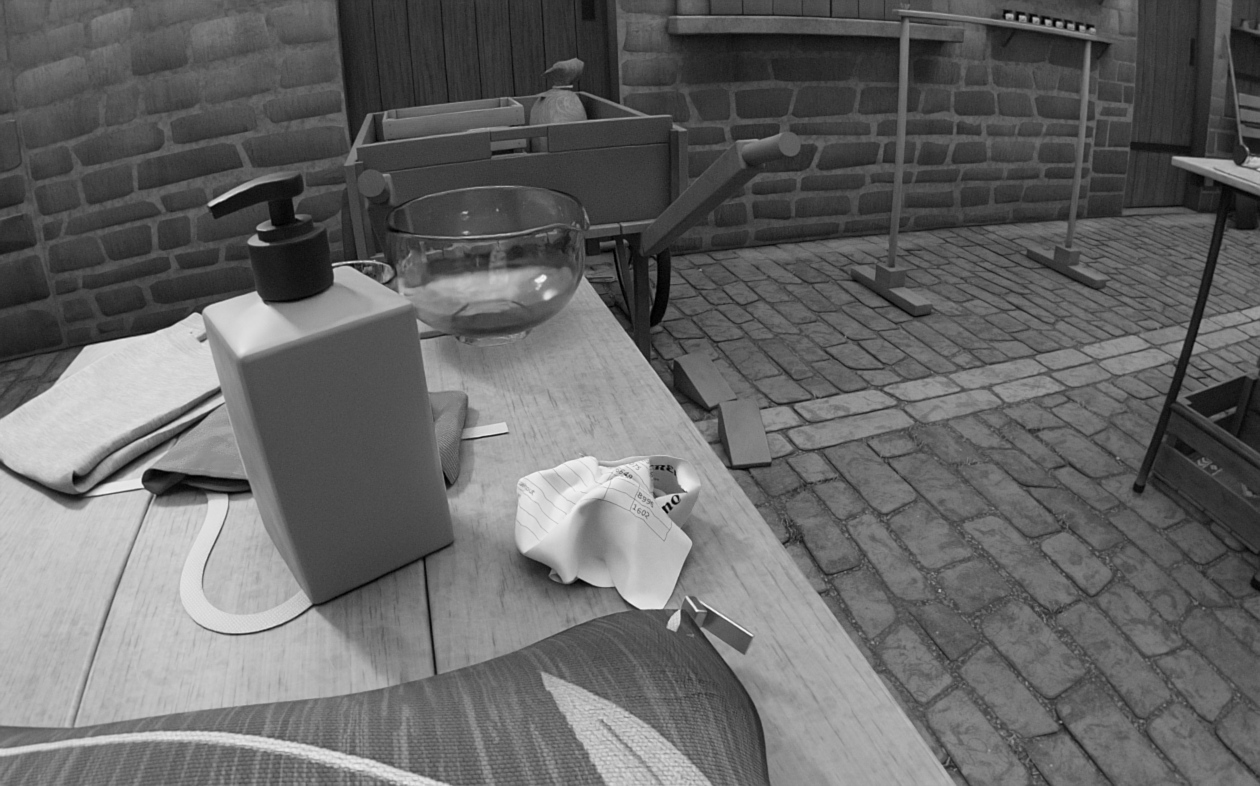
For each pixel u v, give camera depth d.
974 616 1.192
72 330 2.467
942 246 3.104
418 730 0.162
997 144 3.251
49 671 0.261
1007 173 3.336
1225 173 1.104
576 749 0.164
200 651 0.286
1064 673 1.038
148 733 0.147
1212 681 0.941
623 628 0.237
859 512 1.489
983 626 1.164
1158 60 3.477
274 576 0.334
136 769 0.132
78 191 2.277
